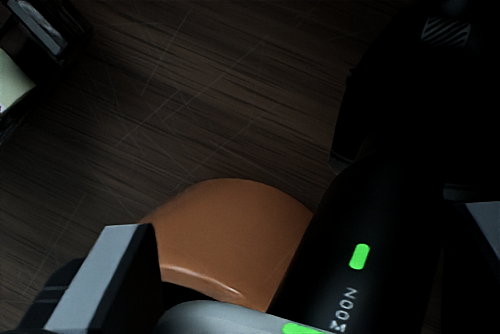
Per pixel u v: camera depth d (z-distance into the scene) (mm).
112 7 282
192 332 97
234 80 278
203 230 251
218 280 227
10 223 371
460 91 198
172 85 290
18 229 371
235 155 296
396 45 216
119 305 94
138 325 104
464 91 203
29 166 345
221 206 270
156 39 282
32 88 283
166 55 284
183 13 271
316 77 265
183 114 295
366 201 148
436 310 299
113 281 96
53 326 86
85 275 99
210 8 266
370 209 145
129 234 110
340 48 255
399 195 150
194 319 96
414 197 151
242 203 273
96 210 343
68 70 306
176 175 313
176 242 243
